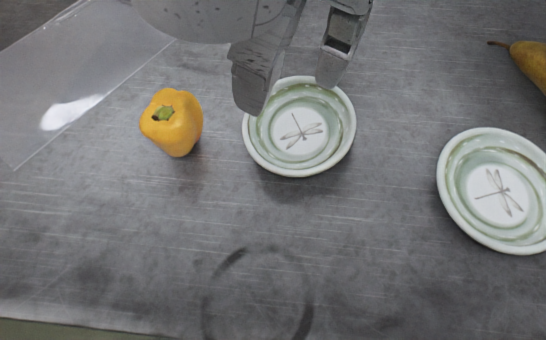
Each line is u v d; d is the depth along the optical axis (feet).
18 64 1.491
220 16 0.467
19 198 1.155
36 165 1.222
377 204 1.141
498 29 1.609
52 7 1.702
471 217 1.083
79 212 1.128
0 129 1.307
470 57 1.510
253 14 0.487
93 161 1.231
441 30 1.605
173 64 1.490
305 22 1.638
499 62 1.493
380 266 1.034
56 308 0.974
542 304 0.977
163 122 1.118
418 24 1.629
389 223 1.106
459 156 1.194
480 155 1.205
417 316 0.961
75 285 1.007
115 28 1.617
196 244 1.071
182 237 1.083
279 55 0.826
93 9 1.693
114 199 1.152
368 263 1.039
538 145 1.264
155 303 0.980
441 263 1.039
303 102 1.338
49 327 2.754
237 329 0.945
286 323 0.953
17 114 1.345
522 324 0.950
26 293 0.995
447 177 1.143
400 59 1.504
